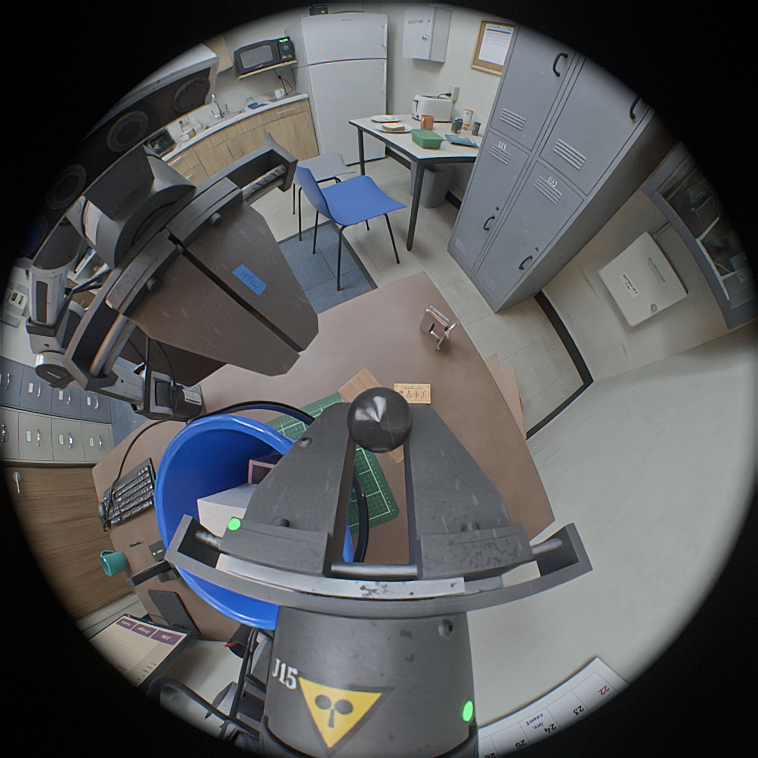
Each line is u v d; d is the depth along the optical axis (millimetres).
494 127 502
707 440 161
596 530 290
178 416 413
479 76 459
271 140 813
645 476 287
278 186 92
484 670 150
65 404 665
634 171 243
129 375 251
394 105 1141
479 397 480
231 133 915
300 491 74
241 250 72
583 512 368
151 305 57
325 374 488
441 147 749
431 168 1382
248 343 80
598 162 287
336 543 65
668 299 437
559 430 908
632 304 641
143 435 447
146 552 363
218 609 148
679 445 243
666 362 549
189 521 55
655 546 142
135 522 383
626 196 392
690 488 147
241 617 150
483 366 495
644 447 361
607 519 291
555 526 397
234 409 260
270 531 54
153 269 51
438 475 80
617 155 213
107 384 58
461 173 1255
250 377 486
